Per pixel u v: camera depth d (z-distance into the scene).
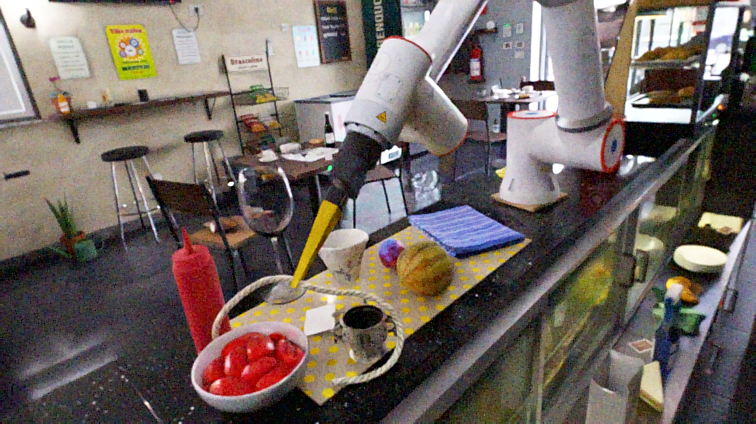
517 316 0.725
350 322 0.622
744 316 2.035
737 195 1.993
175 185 2.059
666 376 1.150
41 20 3.145
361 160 0.559
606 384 1.019
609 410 0.903
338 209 0.576
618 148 0.956
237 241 2.242
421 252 0.703
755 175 1.925
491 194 1.195
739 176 1.966
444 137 0.664
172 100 3.605
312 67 4.907
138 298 2.695
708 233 1.889
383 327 0.586
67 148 3.403
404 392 0.572
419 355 0.603
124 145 3.687
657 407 1.044
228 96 4.263
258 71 4.442
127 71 3.589
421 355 0.603
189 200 2.074
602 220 1.055
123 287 2.850
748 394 1.617
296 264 2.902
